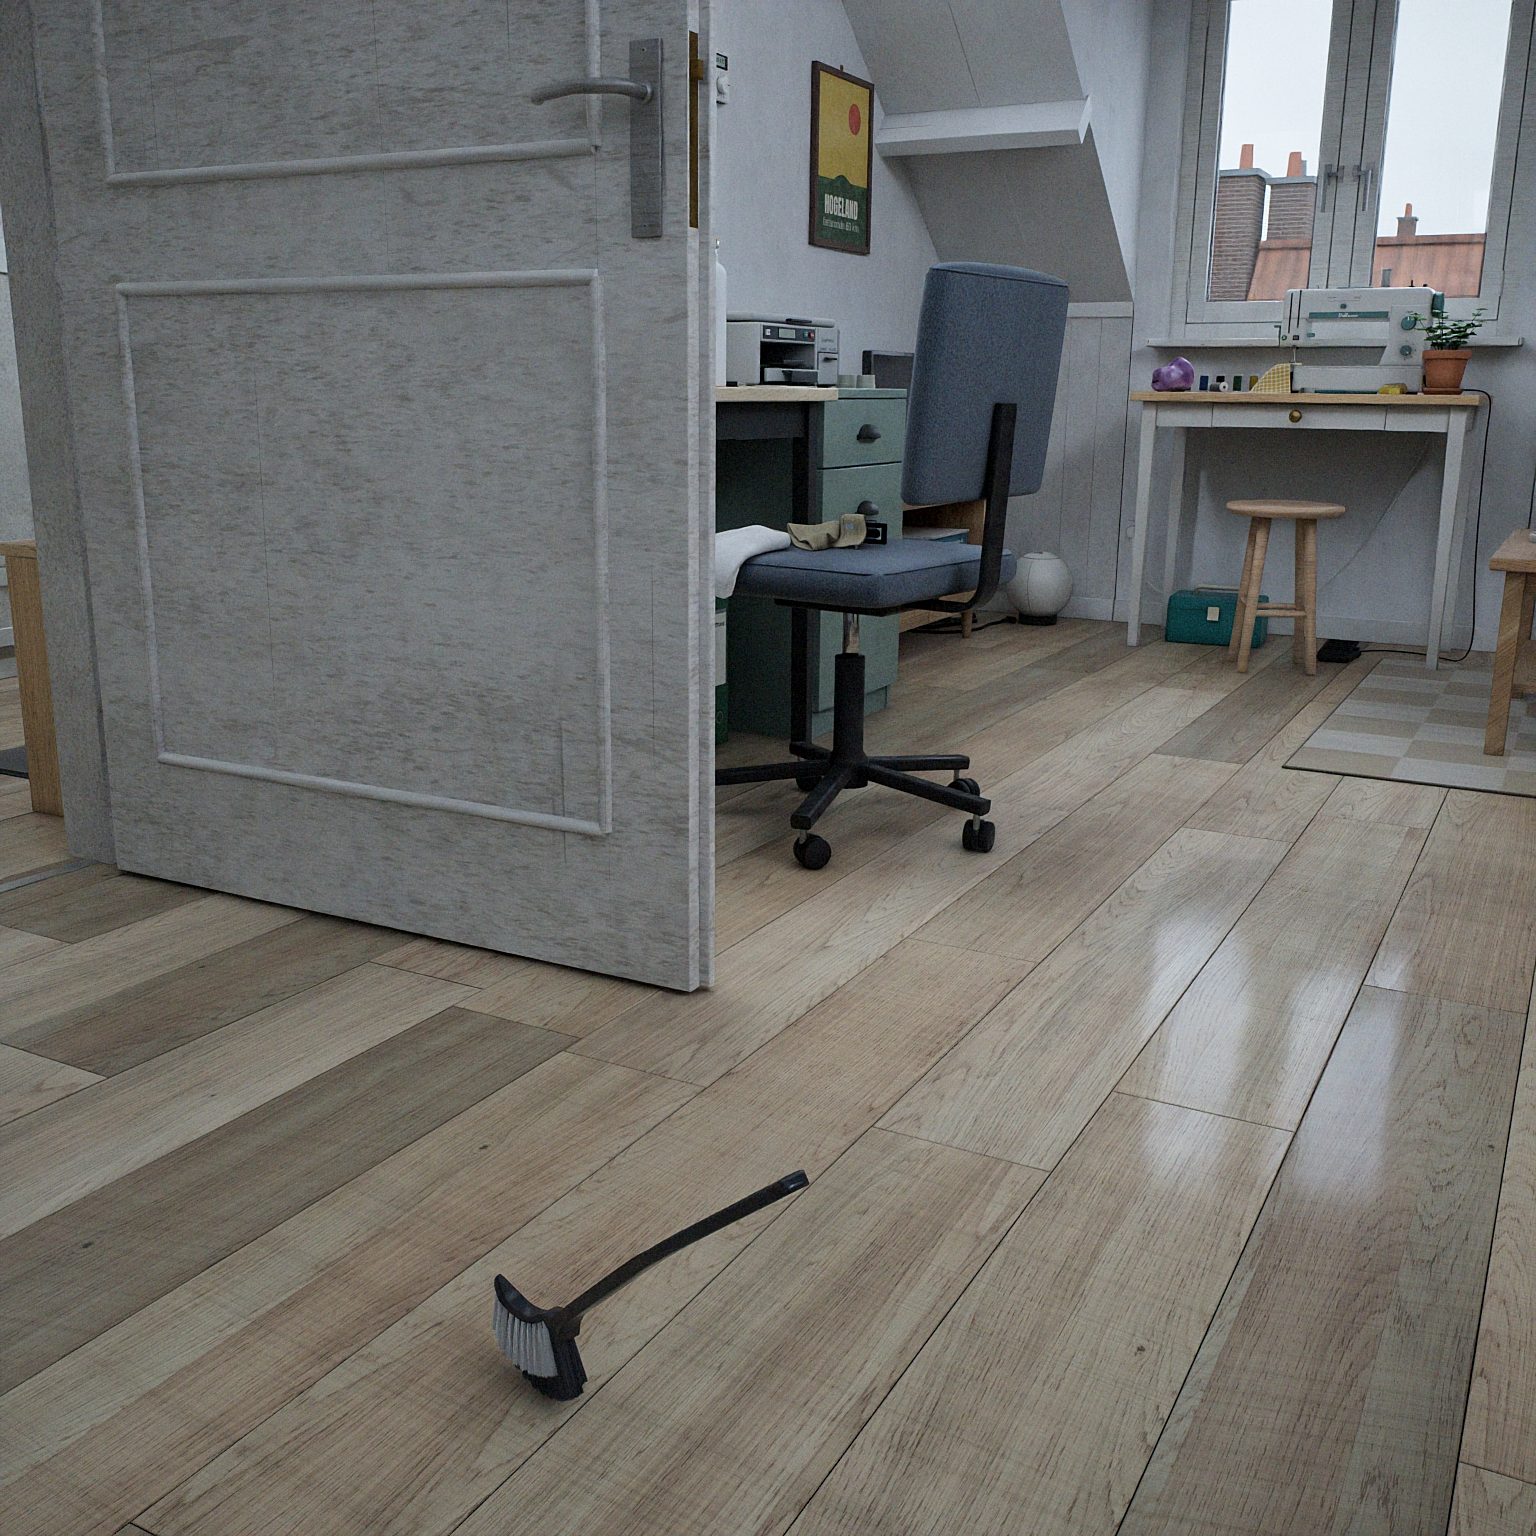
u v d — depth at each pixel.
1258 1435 1.116
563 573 1.857
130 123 2.029
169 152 2.008
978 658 4.340
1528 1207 1.434
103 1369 1.176
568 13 1.698
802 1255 1.341
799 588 2.352
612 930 1.936
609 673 1.855
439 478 1.914
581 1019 1.836
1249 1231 1.388
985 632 4.808
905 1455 1.091
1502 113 4.313
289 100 1.900
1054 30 4.017
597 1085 1.664
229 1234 1.365
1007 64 4.163
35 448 2.289
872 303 4.548
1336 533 4.695
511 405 1.841
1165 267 4.774
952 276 2.145
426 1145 1.528
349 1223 1.385
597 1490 1.053
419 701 2.005
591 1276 1.306
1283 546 4.777
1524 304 4.330
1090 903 2.272
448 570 1.938
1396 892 2.338
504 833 1.985
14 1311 1.249
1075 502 5.064
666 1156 1.511
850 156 4.284
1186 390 4.709
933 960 2.039
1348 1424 1.129
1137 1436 1.113
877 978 1.974
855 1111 1.610
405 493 1.944
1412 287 4.184
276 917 2.175
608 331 1.758
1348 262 4.578
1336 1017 1.866
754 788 2.908
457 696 1.974
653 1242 1.359
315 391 1.978
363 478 1.971
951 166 4.560
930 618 4.284
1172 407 4.386
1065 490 5.072
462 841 2.021
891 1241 1.365
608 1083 1.669
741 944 2.089
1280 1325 1.248
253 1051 1.740
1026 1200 1.436
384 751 2.052
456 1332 1.227
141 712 2.258
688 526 1.764
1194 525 4.894
